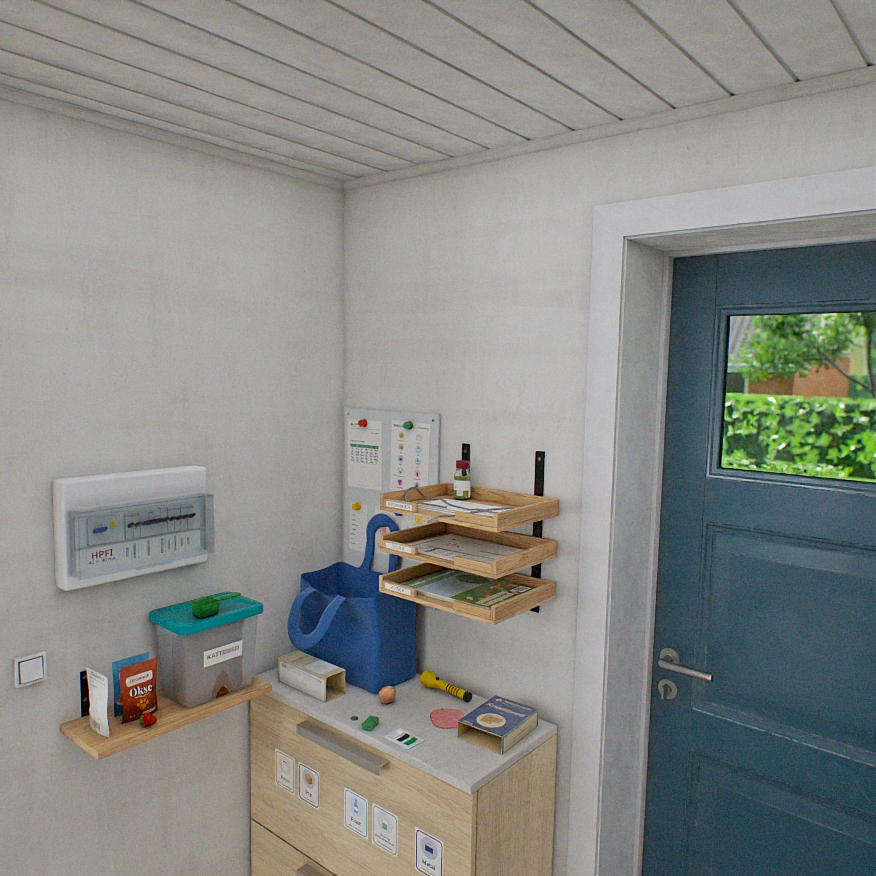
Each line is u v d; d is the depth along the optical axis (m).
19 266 1.539
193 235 1.841
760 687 1.755
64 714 1.689
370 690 1.983
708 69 1.329
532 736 1.767
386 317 2.134
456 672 2.051
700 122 1.519
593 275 1.684
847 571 1.621
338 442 2.277
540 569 1.845
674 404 1.843
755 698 1.765
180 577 1.891
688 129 1.536
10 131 1.505
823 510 1.638
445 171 1.959
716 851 1.852
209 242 1.877
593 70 1.344
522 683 1.907
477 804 1.582
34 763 1.646
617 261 1.647
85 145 1.622
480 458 1.947
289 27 1.207
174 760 1.921
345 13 1.146
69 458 1.650
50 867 1.692
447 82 1.414
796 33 1.184
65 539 1.603
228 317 1.938
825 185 1.366
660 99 1.484
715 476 1.792
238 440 1.993
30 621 1.614
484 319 1.908
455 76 1.384
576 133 1.682
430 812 1.647
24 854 1.645
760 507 1.725
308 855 1.948
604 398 1.687
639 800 1.940
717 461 1.795
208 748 2.000
